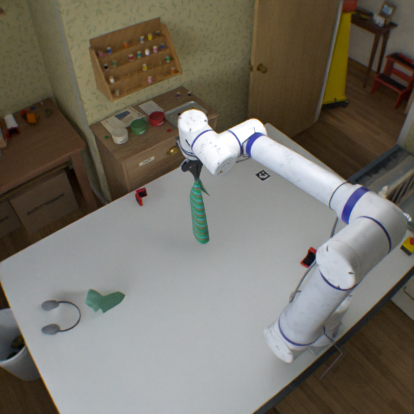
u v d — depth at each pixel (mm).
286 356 1316
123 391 1438
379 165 2766
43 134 2460
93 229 1972
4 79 2455
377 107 3955
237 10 2399
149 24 2070
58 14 1767
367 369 2169
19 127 2521
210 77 2648
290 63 2872
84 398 1413
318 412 2016
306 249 1884
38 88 2672
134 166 2148
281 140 2430
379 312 2418
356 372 2161
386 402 2027
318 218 2012
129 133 2190
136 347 1562
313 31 2794
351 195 964
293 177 1110
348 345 2278
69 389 1434
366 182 2649
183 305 1693
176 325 1630
